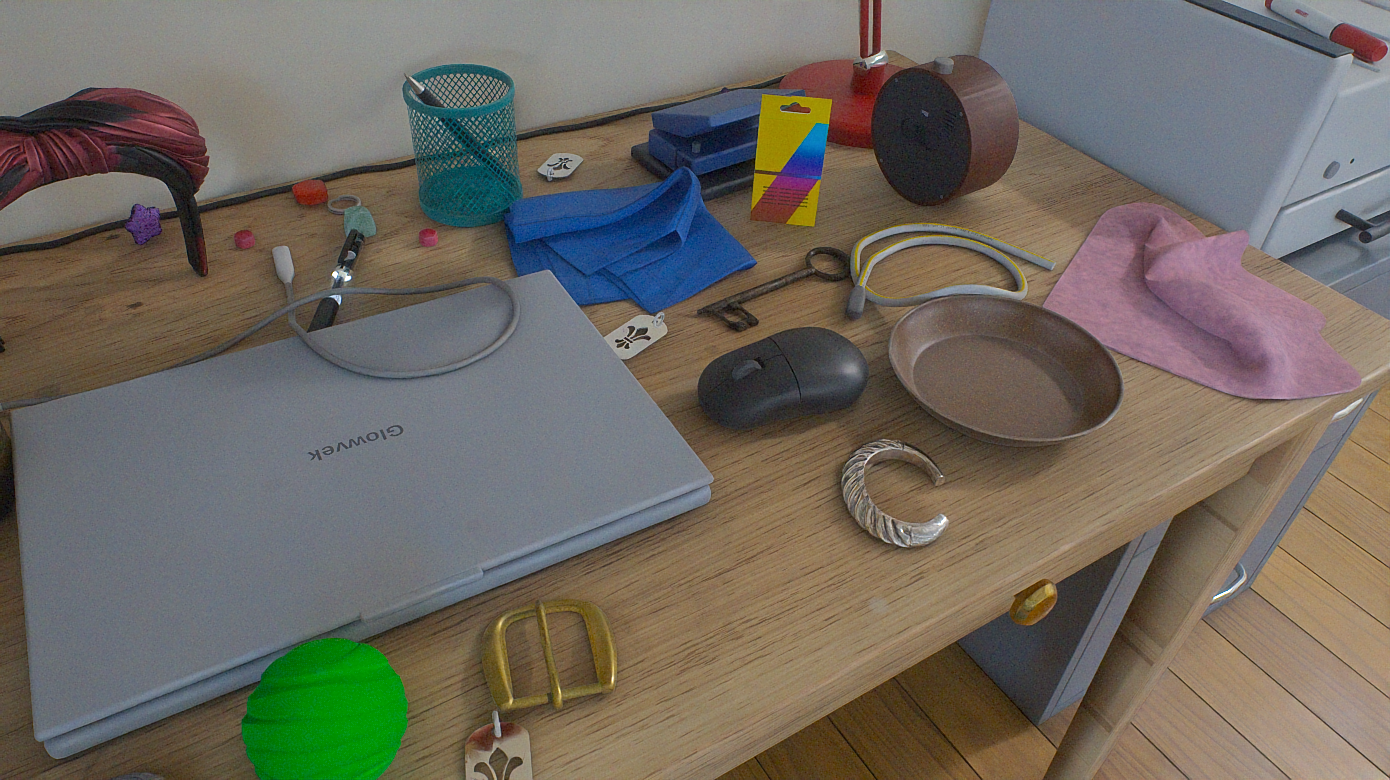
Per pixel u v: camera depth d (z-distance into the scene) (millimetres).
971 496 572
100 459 529
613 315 689
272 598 466
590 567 520
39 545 484
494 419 567
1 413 588
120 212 767
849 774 1235
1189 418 633
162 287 691
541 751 440
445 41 826
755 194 779
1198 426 627
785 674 476
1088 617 1147
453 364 596
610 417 572
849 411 623
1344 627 1442
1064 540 549
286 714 383
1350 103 822
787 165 759
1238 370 667
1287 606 1467
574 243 736
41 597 461
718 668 477
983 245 768
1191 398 648
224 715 447
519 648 480
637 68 941
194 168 637
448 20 817
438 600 485
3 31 660
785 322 692
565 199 764
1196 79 871
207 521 500
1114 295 732
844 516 555
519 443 553
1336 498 1644
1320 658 1399
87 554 481
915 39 1114
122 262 712
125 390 572
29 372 617
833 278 730
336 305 669
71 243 727
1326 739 1302
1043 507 568
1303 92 798
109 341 644
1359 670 1387
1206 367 671
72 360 628
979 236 780
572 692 454
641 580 515
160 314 668
